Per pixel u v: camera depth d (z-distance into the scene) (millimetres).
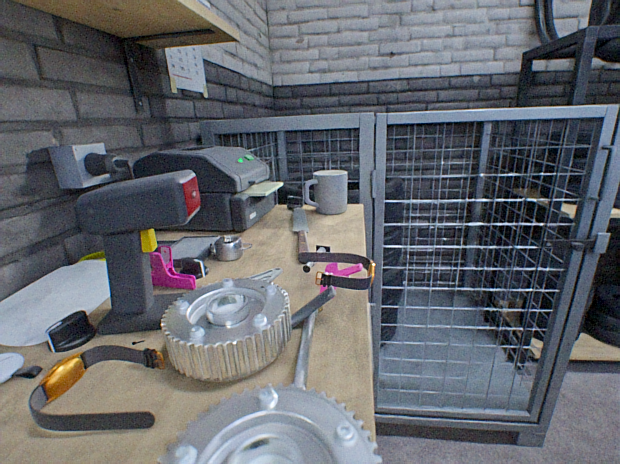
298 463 163
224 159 645
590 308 1630
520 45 1613
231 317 293
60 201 528
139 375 284
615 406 1356
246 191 665
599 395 1416
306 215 757
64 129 531
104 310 391
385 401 1263
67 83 538
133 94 701
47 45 501
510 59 1643
